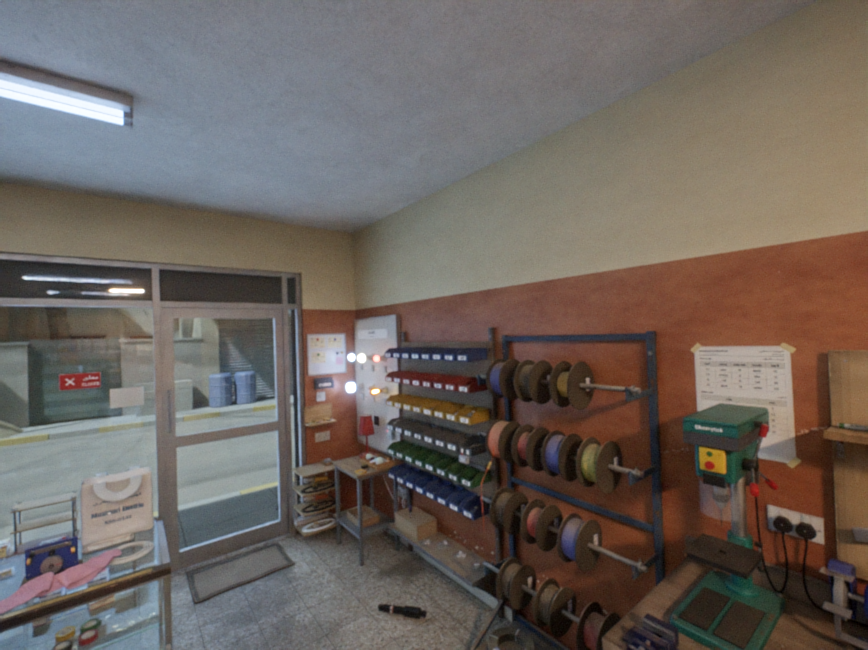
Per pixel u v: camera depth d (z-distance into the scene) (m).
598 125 1.939
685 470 1.663
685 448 1.662
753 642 1.161
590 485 1.749
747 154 1.477
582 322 2.028
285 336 3.654
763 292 1.448
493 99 1.818
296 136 2.091
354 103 1.813
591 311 1.987
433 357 2.665
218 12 1.287
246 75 1.598
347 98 1.774
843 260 1.284
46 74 1.545
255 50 1.462
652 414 1.728
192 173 2.505
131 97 1.708
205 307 3.262
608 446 1.681
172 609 2.664
